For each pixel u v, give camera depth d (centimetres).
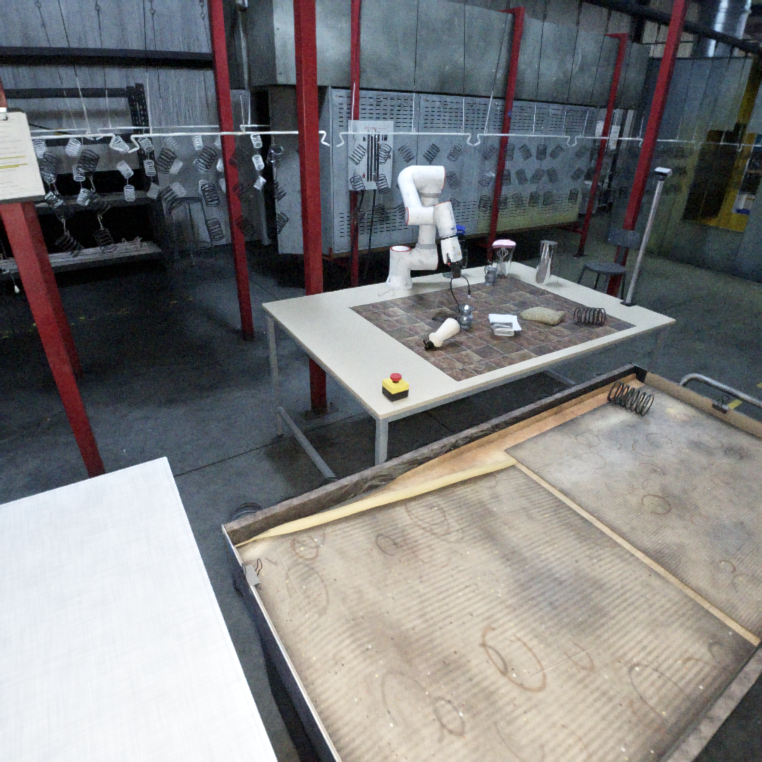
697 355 390.4
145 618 95.0
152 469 135.2
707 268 630.2
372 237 466.7
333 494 120.9
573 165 582.7
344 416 299.7
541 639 90.8
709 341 416.7
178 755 73.8
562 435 150.5
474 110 468.1
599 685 82.9
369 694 81.4
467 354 195.4
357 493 125.8
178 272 551.8
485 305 245.7
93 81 494.2
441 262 611.0
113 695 81.4
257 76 386.2
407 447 273.7
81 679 83.5
